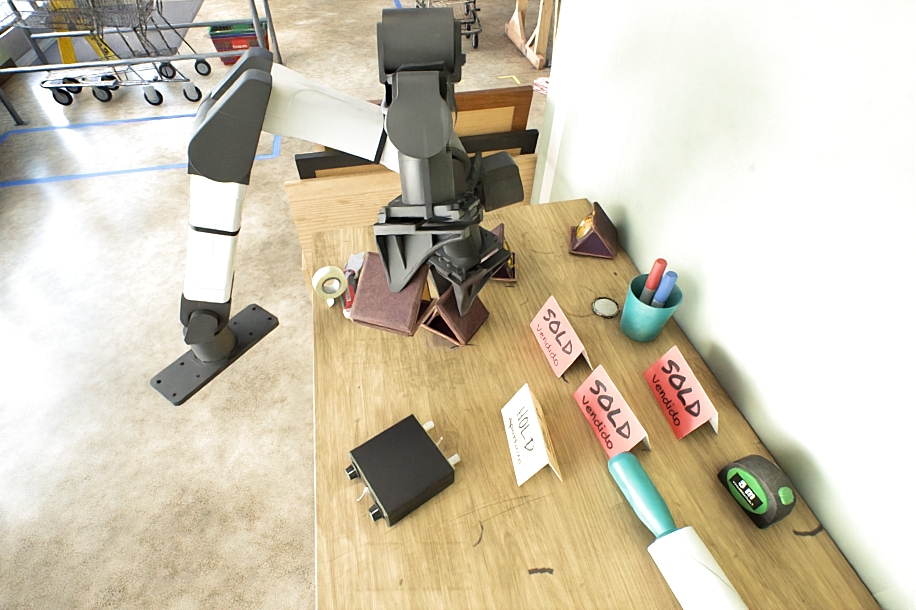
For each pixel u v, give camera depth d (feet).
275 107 1.581
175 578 4.379
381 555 1.815
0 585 4.360
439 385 2.342
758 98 1.880
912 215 1.410
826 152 1.640
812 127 1.677
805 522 1.875
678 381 2.177
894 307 1.496
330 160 3.982
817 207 1.702
